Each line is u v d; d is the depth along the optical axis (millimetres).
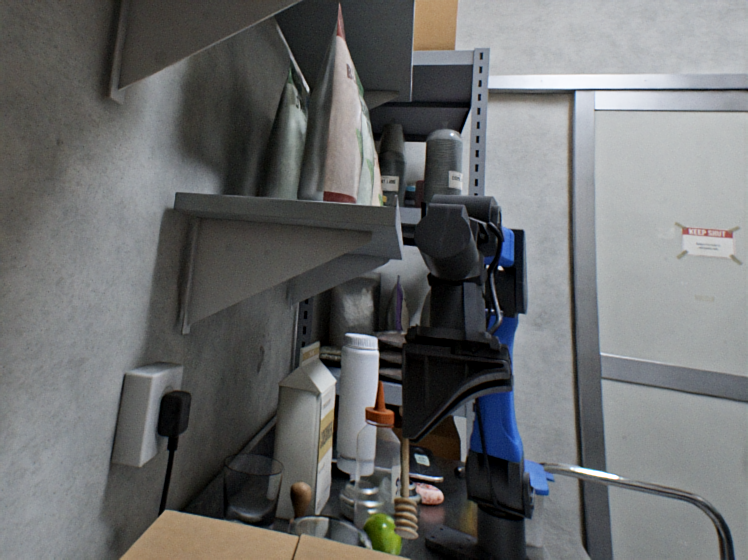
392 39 1147
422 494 1053
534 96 2478
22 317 445
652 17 2443
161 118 660
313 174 672
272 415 1314
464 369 594
